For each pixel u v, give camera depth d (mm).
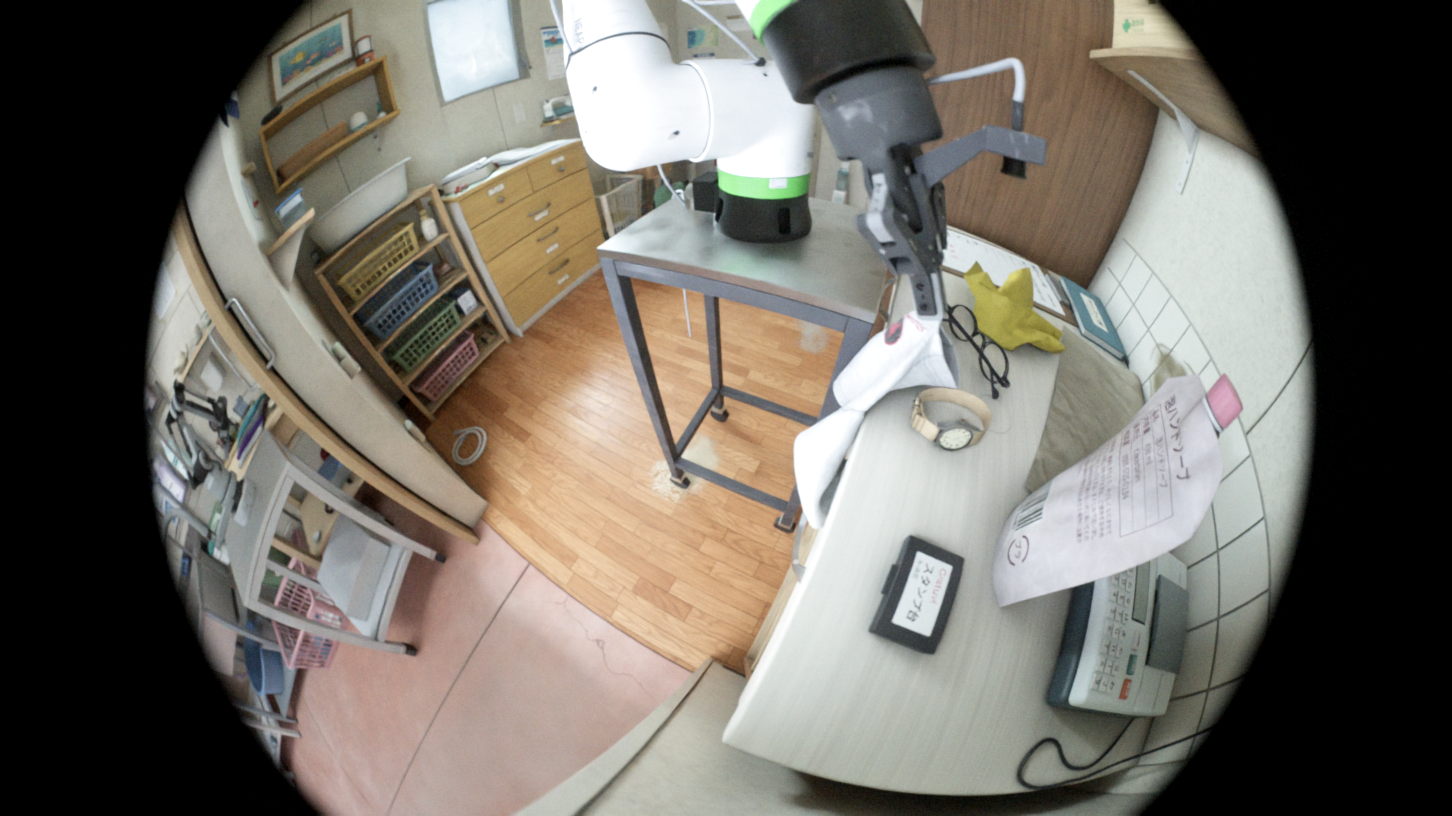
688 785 129
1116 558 96
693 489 1157
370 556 651
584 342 1627
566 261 1744
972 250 527
